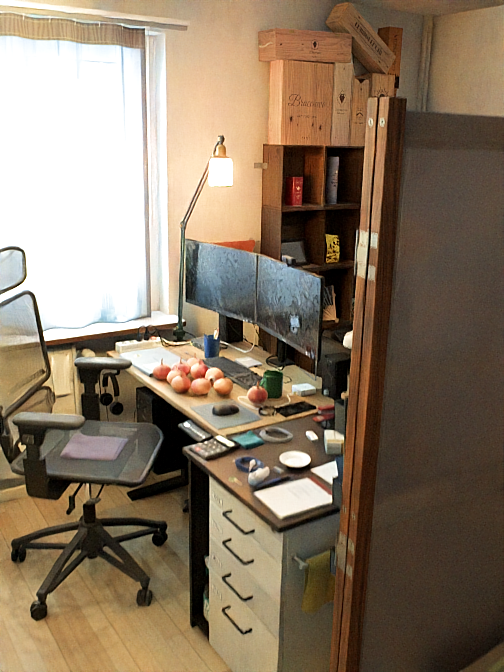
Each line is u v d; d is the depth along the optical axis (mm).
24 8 2720
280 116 3372
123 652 2337
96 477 2393
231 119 3444
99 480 2387
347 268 3919
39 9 2751
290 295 2659
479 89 3791
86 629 2442
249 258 2944
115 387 3139
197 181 3429
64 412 3269
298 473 2090
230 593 2141
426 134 1290
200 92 3314
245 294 3007
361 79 3665
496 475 1675
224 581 2082
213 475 2081
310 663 2026
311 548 1896
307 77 3390
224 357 3127
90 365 2822
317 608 1871
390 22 3839
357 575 1519
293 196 3568
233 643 2173
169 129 3275
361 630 1578
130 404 3543
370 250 1323
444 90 3999
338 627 1594
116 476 2497
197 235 3508
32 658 2295
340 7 3460
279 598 1883
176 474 3599
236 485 2009
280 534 1831
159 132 3331
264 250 3691
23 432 2278
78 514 3193
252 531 1943
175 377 2711
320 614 1992
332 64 3476
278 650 1933
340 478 1576
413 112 1263
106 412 3478
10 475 3197
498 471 1675
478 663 1731
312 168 3670
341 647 1593
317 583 1846
